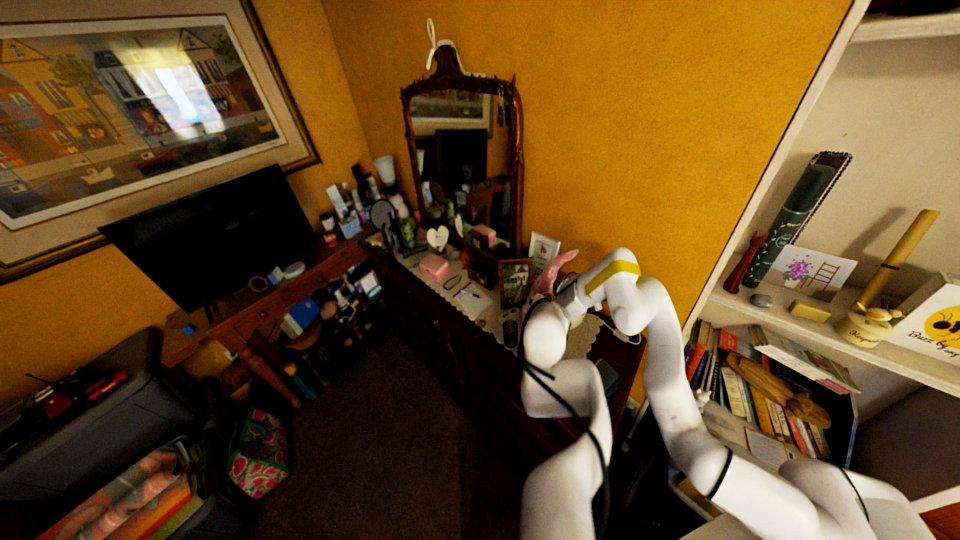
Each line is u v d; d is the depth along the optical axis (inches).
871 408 30.30
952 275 19.47
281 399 67.93
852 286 26.88
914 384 27.07
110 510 38.25
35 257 42.13
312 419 68.51
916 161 21.50
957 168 20.40
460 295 47.07
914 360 21.09
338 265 67.07
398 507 52.57
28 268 41.78
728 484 15.82
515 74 33.77
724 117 21.87
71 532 37.57
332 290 69.87
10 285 41.69
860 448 30.61
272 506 55.64
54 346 46.52
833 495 18.17
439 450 59.07
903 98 20.70
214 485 46.89
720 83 21.17
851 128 23.00
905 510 17.54
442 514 50.83
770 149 20.82
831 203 25.68
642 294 19.27
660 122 25.13
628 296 19.08
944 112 19.80
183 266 48.71
